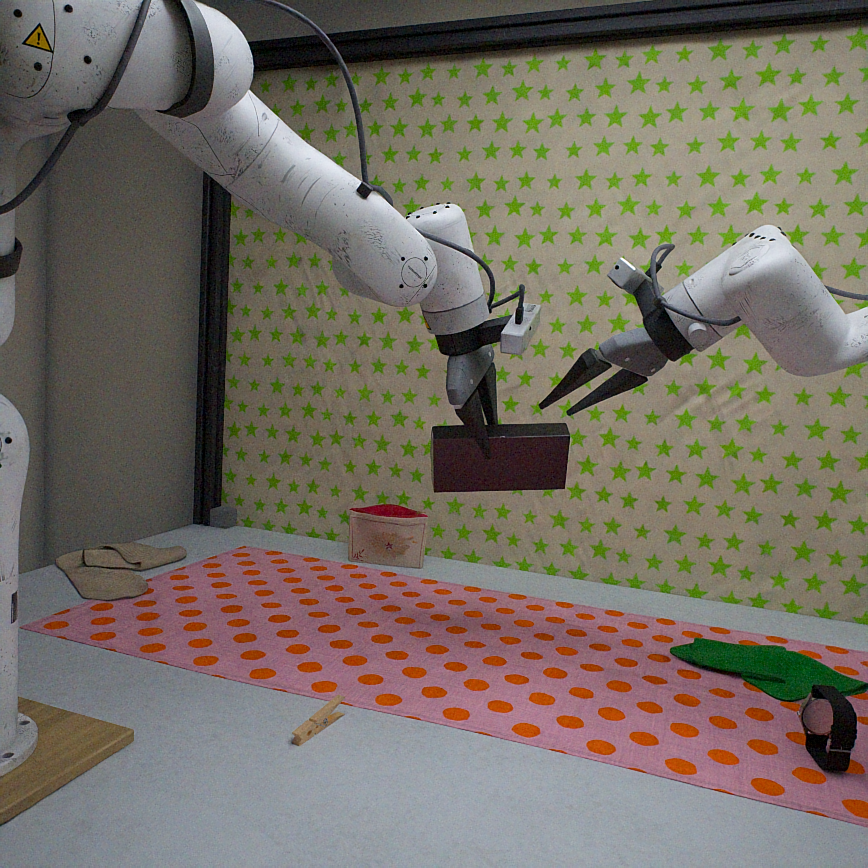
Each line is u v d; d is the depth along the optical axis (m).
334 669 0.866
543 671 0.895
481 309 0.847
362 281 0.763
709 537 1.215
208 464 1.499
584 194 1.246
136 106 0.566
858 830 0.617
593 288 1.252
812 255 1.135
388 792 0.631
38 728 0.675
